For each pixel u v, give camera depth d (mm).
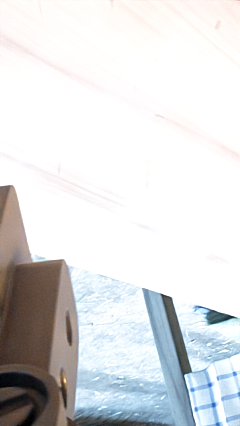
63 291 110
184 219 425
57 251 424
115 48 287
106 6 267
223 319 2011
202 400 1762
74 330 117
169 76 310
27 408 80
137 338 3131
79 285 2529
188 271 492
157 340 1978
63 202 378
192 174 383
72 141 334
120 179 371
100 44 283
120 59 293
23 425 79
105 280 2543
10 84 292
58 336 101
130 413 4195
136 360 3388
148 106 324
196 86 320
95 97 310
